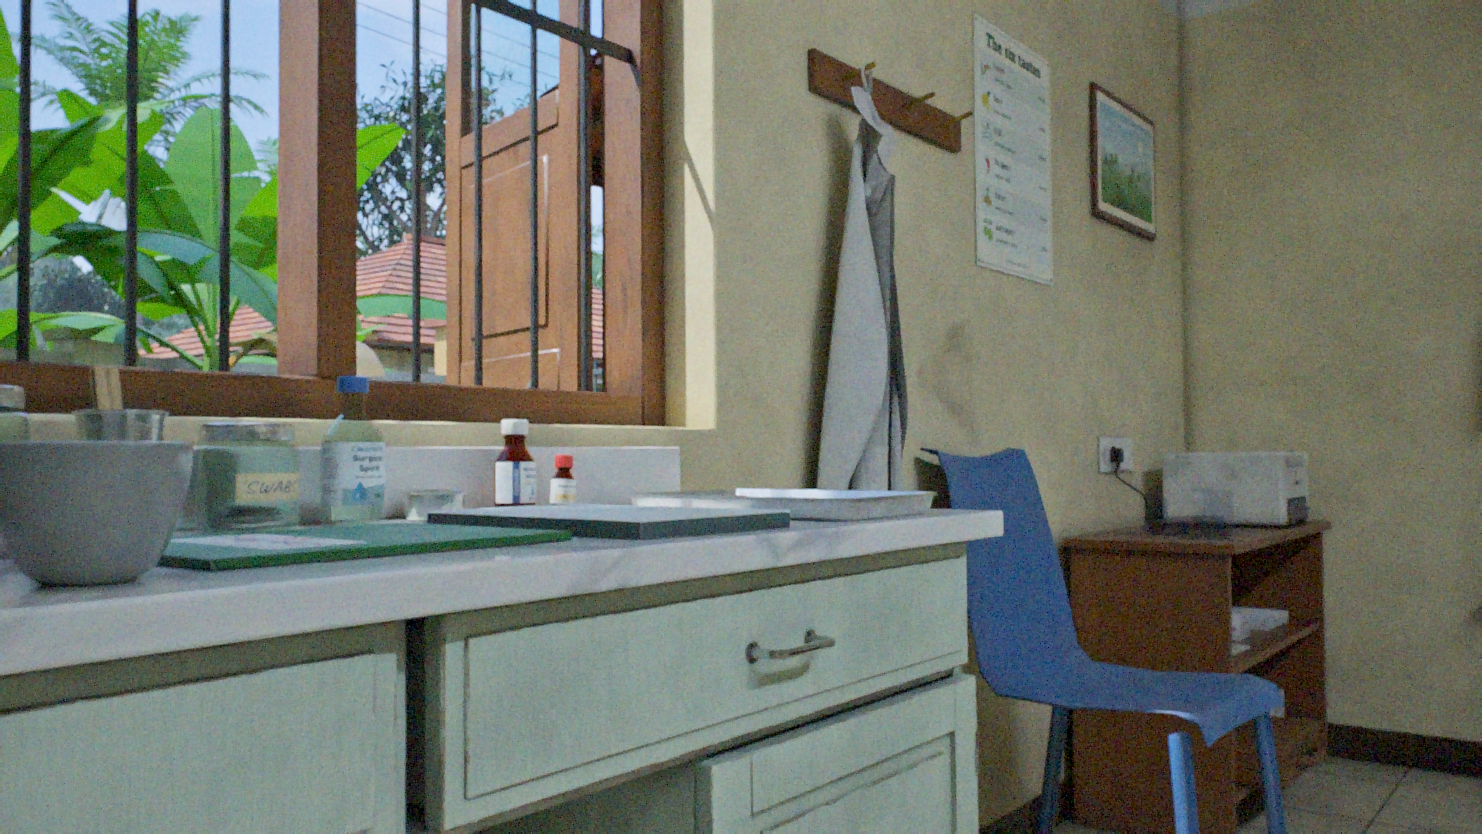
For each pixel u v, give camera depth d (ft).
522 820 3.669
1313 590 11.152
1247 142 11.844
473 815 2.546
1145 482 11.111
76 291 148.704
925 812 4.164
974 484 7.707
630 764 2.944
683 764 3.266
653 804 3.332
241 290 15.920
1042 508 8.221
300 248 4.625
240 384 4.275
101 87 105.377
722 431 5.973
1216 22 12.054
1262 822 9.297
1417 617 10.846
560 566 2.635
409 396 4.863
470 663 2.537
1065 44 9.775
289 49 4.700
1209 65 12.089
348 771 2.292
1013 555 7.869
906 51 7.603
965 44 8.288
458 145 7.351
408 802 2.615
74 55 108.039
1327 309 11.361
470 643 2.538
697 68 6.065
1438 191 10.806
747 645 3.324
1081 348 9.901
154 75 105.161
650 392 6.056
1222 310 11.962
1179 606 8.787
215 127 22.095
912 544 3.918
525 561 2.555
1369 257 11.145
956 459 7.634
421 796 2.586
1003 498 7.956
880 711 3.916
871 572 3.875
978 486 7.746
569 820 3.540
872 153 6.634
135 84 4.063
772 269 6.356
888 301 6.624
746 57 6.214
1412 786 10.268
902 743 4.027
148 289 19.240
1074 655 8.002
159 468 2.072
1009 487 8.040
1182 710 6.578
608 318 6.178
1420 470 10.852
